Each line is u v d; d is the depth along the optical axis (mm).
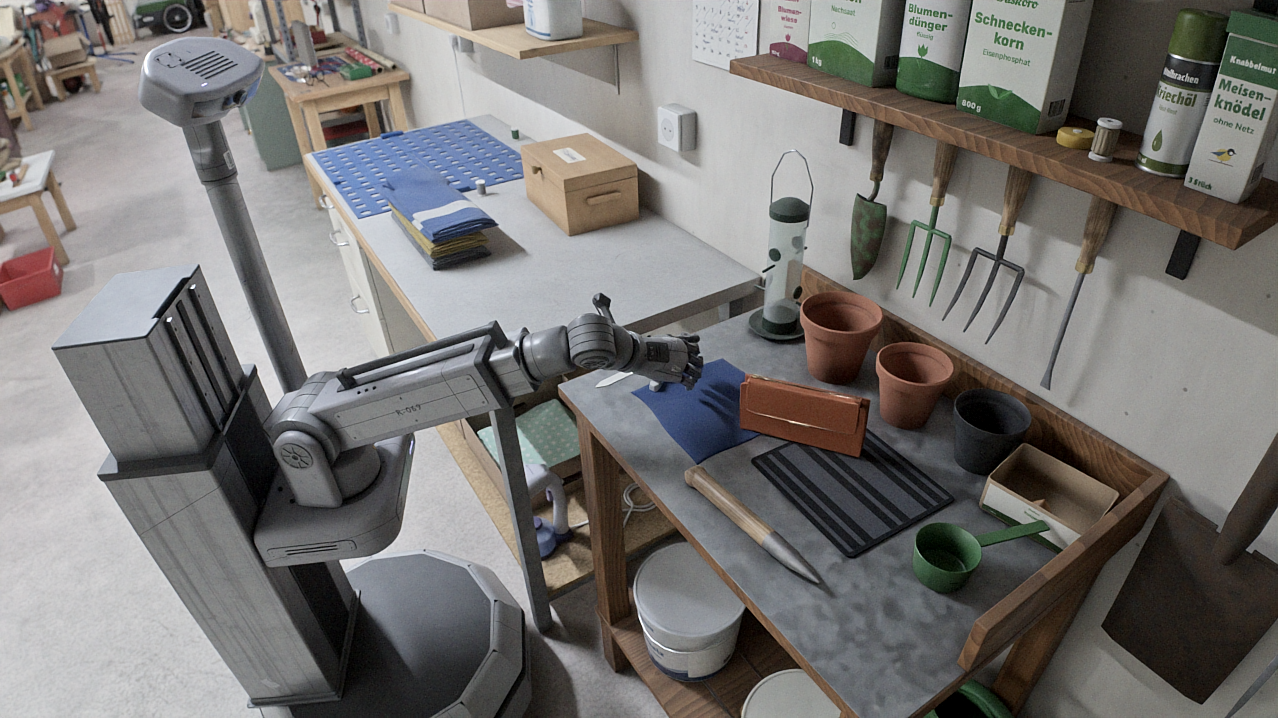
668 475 1085
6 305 3447
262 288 1197
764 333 1389
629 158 1914
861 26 962
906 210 1185
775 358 1326
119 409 995
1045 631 1129
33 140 6170
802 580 921
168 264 3720
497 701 1486
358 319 3162
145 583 1986
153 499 1072
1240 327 793
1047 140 798
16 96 6276
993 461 1038
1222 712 953
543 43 1592
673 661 1463
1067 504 1002
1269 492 737
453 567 1712
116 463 1047
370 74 3386
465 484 2299
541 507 2003
